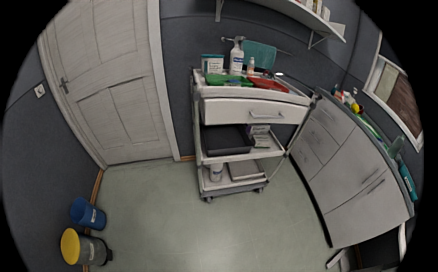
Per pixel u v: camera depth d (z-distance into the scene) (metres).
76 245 0.347
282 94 0.385
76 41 0.212
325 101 0.651
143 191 1.004
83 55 0.322
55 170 0.436
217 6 0.316
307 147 0.963
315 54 0.507
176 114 0.842
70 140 0.612
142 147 1.080
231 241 0.789
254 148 0.712
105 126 0.810
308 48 0.479
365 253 0.364
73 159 0.652
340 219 0.571
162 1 0.244
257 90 0.369
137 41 0.423
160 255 0.692
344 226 0.516
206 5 0.309
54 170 0.426
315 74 0.647
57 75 0.279
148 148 1.107
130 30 0.356
